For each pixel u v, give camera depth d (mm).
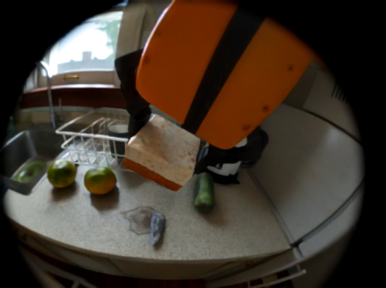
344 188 185
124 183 338
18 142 383
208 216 317
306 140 312
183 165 126
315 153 280
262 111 70
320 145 263
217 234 281
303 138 323
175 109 89
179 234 262
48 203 224
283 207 375
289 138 380
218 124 86
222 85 62
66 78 461
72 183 289
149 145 120
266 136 373
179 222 285
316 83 271
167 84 75
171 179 134
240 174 520
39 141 479
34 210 195
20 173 384
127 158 124
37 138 467
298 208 318
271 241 288
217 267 515
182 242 249
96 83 540
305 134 315
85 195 275
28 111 451
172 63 64
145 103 100
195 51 55
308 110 328
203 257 233
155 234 241
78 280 548
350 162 171
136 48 377
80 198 265
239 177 499
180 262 236
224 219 319
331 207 214
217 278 690
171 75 70
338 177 205
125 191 318
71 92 455
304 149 319
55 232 186
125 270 535
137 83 82
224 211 341
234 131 87
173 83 73
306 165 310
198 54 56
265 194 471
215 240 268
